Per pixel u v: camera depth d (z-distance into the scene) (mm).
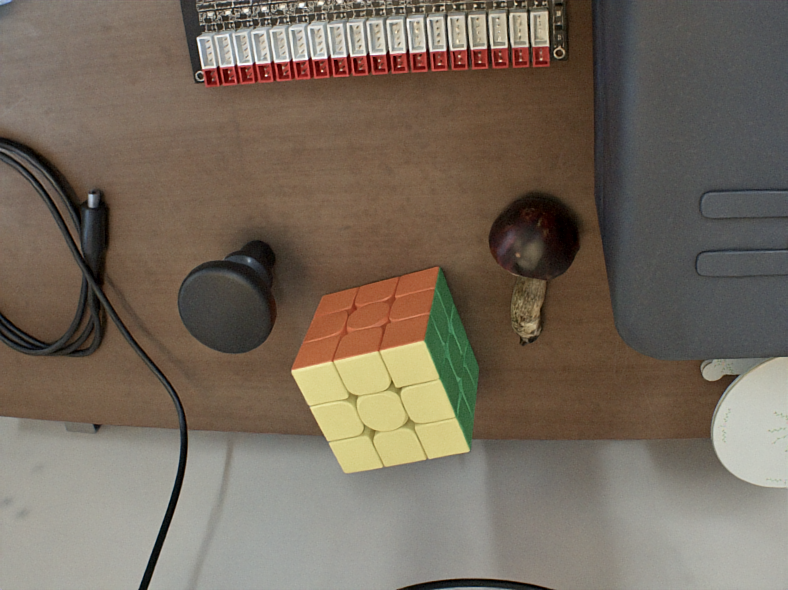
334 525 395
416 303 315
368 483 420
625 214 213
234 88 310
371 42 286
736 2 181
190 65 307
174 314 367
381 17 286
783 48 184
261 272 322
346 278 346
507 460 427
